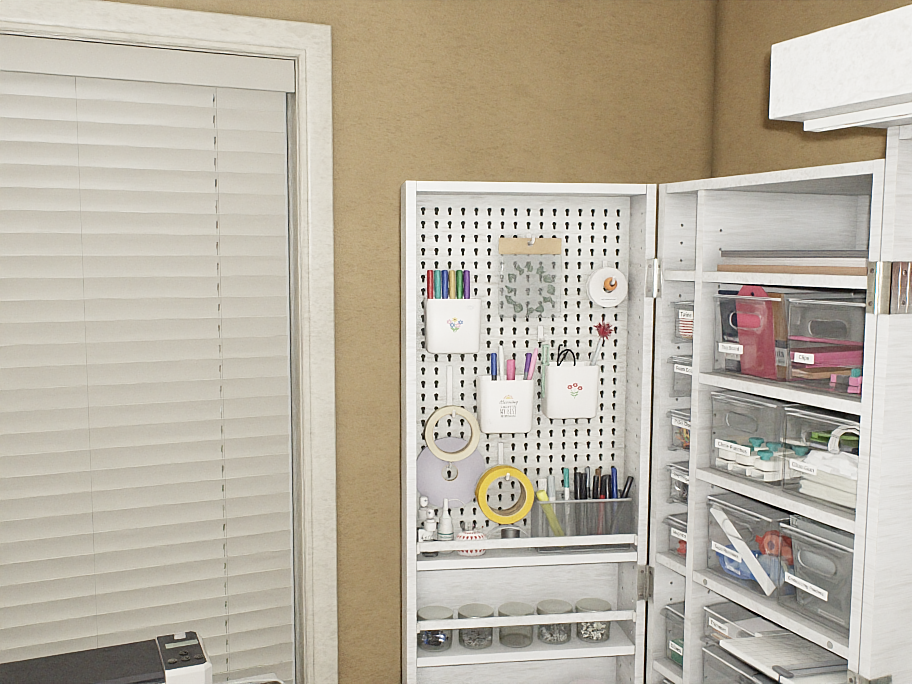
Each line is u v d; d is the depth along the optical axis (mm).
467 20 2047
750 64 2212
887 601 1248
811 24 2031
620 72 2220
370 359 2032
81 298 1825
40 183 1774
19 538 1822
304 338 1957
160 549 1928
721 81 2309
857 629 1264
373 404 2045
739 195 1558
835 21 1969
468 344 1646
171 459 1926
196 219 1893
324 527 2012
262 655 2046
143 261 1859
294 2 1888
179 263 1889
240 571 2010
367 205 1995
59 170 1779
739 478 1505
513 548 1727
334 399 1991
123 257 1840
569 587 1817
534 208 1707
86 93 1791
